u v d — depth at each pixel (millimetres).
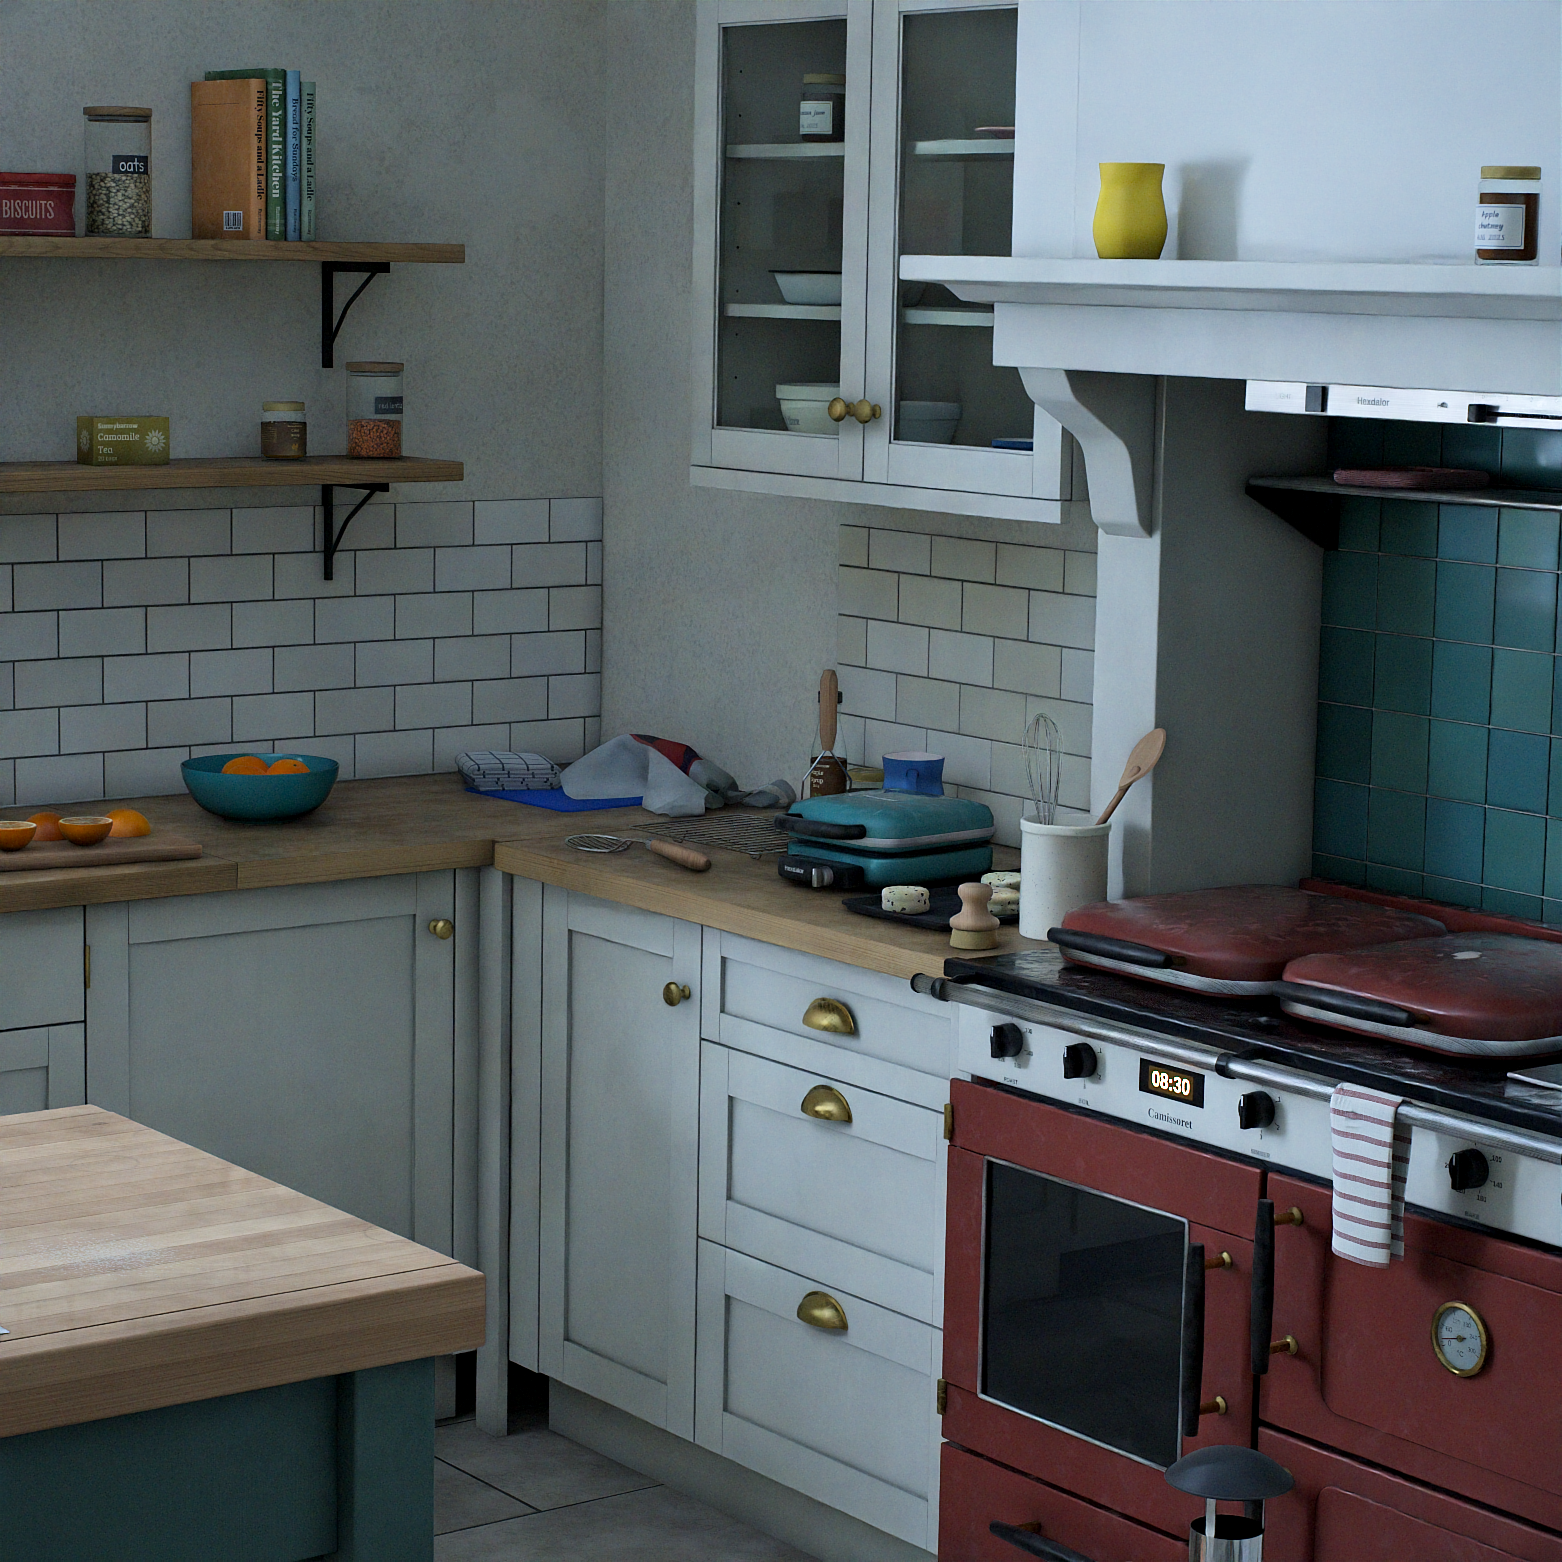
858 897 4933
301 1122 5370
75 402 5665
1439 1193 3943
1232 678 4819
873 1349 4817
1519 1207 3852
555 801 5811
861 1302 4831
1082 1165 4387
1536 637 4600
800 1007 4908
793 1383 4979
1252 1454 2954
